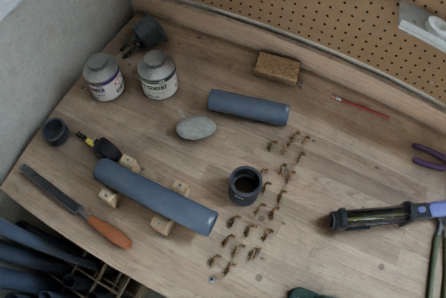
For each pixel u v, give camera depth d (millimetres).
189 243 614
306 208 646
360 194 659
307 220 635
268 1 682
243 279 583
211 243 614
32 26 609
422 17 487
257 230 626
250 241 616
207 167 686
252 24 798
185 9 816
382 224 597
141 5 872
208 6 809
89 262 988
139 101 760
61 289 1018
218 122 735
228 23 795
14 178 666
